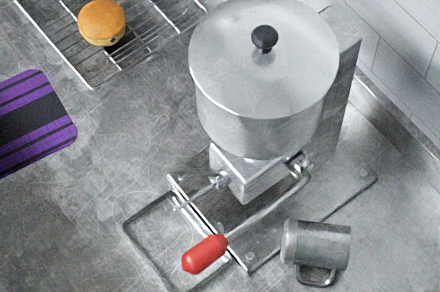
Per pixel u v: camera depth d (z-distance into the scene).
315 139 1.429
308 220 1.495
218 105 1.135
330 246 1.405
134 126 1.592
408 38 1.376
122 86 1.630
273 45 1.131
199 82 1.149
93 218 1.511
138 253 1.475
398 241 1.493
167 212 1.513
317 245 1.406
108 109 1.608
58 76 1.640
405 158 1.562
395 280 1.462
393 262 1.476
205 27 1.186
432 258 1.480
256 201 1.511
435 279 1.463
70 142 1.575
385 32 1.421
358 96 1.577
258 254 1.467
